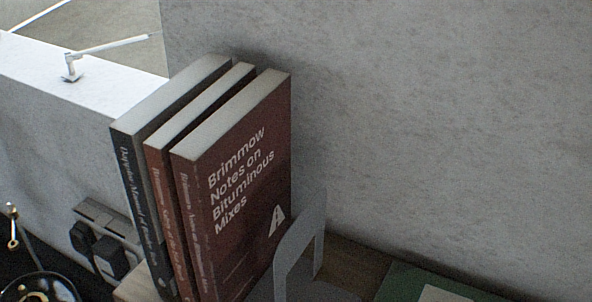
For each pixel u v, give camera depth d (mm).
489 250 498
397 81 444
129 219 831
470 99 418
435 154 467
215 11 498
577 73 356
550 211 436
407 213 525
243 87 462
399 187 511
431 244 533
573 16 334
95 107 713
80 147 787
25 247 1175
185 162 370
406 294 507
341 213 574
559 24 343
